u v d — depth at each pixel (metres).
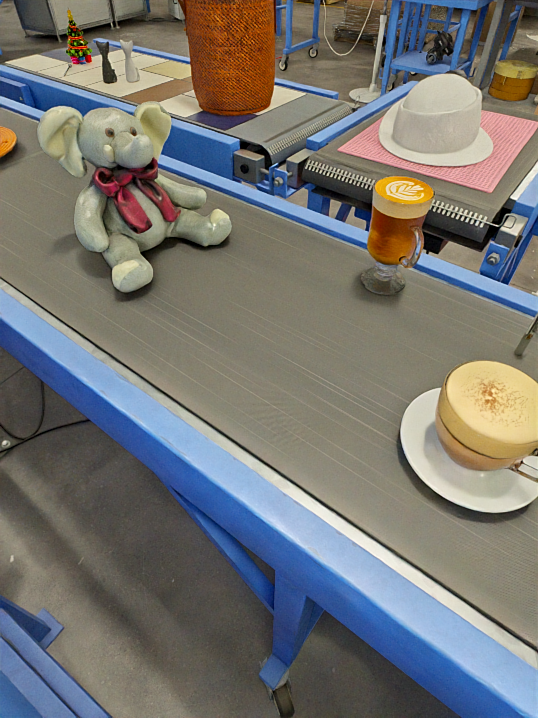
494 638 0.352
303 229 0.752
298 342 0.569
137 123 0.634
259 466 0.457
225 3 1.005
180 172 0.895
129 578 1.170
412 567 0.389
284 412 0.495
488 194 0.822
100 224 0.639
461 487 0.419
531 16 6.431
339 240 0.742
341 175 0.899
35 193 0.838
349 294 0.635
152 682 1.015
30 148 0.981
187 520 1.279
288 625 0.633
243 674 1.028
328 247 0.716
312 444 0.467
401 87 1.240
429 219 0.827
